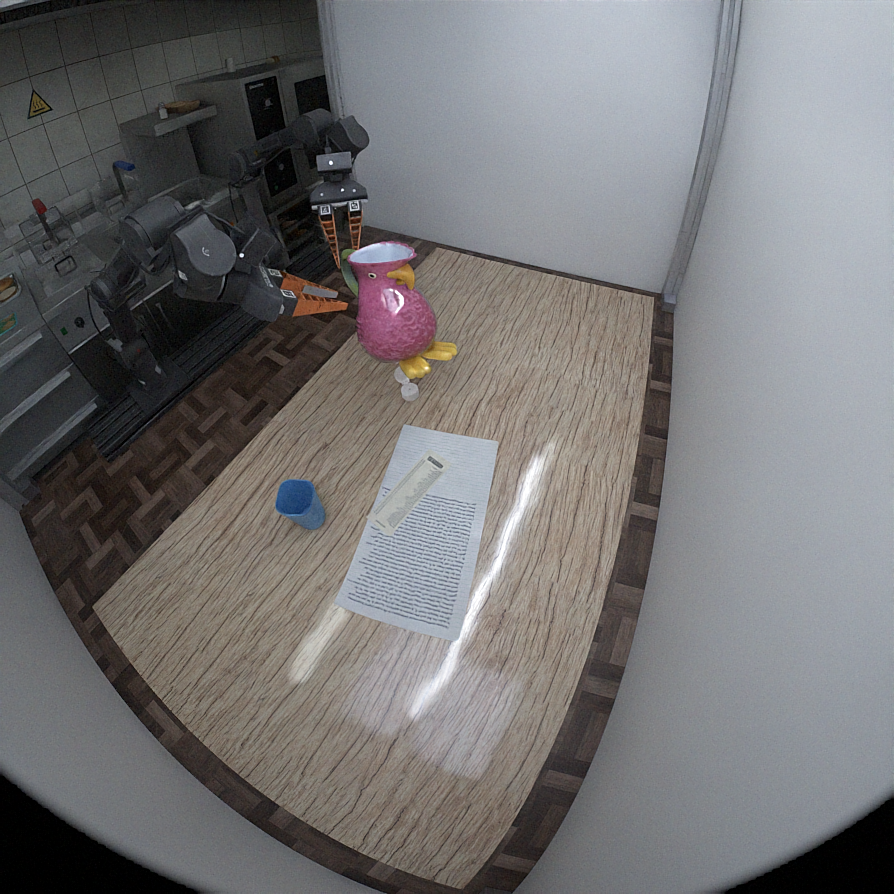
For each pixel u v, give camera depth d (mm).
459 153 1156
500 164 1112
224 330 930
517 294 1099
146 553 433
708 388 517
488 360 889
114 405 670
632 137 906
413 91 1127
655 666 255
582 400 769
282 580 448
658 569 412
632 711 226
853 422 171
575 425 716
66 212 1486
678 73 787
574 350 899
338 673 329
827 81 288
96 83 1517
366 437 710
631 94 861
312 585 447
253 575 447
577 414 739
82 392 1111
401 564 490
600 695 291
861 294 202
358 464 655
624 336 925
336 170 687
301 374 854
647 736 168
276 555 484
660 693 208
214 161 2066
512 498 591
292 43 2739
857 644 69
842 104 258
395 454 676
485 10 921
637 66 824
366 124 1264
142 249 372
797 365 274
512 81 981
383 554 504
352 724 263
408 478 631
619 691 287
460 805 160
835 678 64
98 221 1577
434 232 1348
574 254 1136
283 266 1065
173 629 332
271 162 1938
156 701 216
